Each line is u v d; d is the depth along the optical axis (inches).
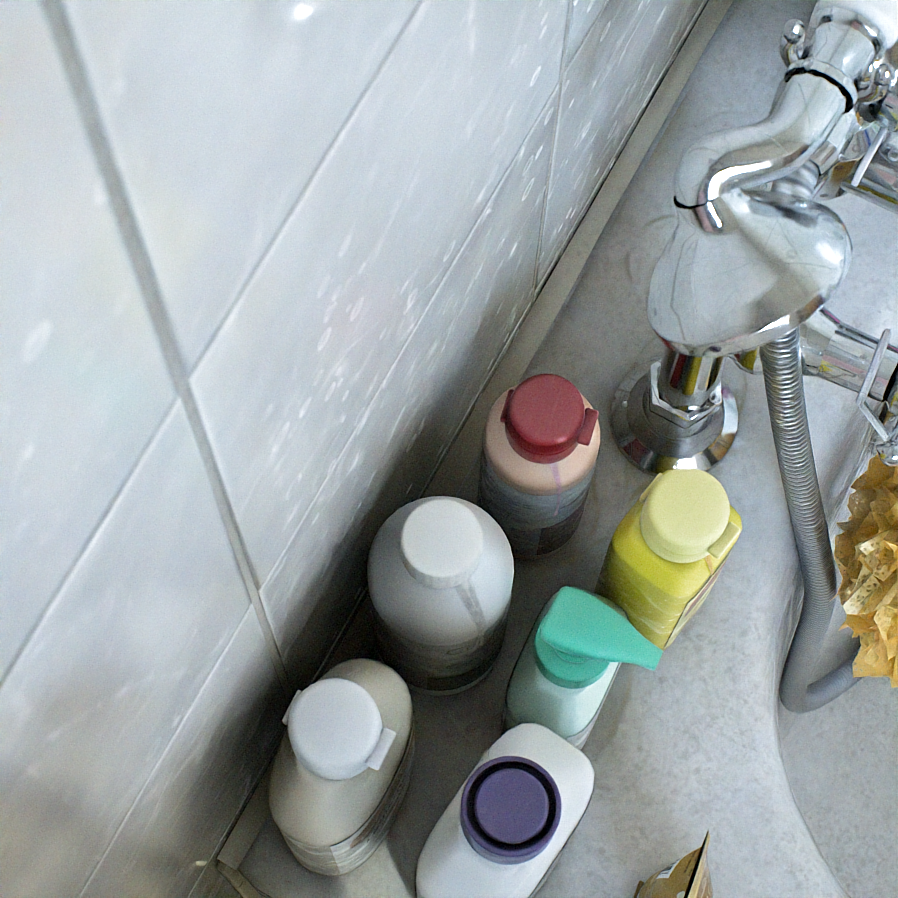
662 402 34.29
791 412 31.67
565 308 36.75
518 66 25.13
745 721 34.72
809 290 25.71
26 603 17.19
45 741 19.97
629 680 34.87
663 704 34.77
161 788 26.55
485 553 29.86
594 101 31.81
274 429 22.49
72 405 15.80
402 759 30.31
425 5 19.71
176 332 17.40
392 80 19.93
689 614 33.13
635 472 35.91
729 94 37.96
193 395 18.90
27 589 17.02
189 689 25.10
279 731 33.32
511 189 28.77
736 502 35.77
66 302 14.59
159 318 16.88
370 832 31.52
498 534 30.44
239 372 19.94
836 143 28.80
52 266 14.00
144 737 24.06
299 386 22.59
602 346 36.56
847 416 36.38
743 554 35.52
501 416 30.64
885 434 32.15
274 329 20.38
